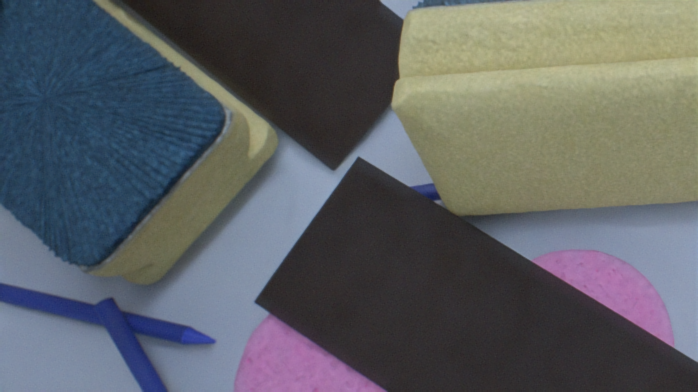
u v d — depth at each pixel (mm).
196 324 332
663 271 333
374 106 345
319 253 316
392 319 309
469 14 274
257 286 336
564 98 254
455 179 293
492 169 285
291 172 349
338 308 310
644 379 301
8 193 287
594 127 264
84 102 296
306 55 345
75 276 337
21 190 287
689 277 331
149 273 313
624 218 340
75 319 332
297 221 343
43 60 300
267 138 330
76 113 295
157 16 344
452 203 312
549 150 275
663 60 256
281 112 344
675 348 304
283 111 344
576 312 308
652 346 304
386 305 310
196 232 322
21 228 341
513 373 302
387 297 311
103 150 291
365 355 305
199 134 293
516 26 270
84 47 302
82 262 280
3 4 307
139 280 315
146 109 295
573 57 272
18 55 301
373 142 351
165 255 314
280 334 314
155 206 290
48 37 303
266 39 345
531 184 295
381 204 321
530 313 308
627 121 262
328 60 345
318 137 344
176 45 344
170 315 333
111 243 282
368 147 351
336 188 323
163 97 296
